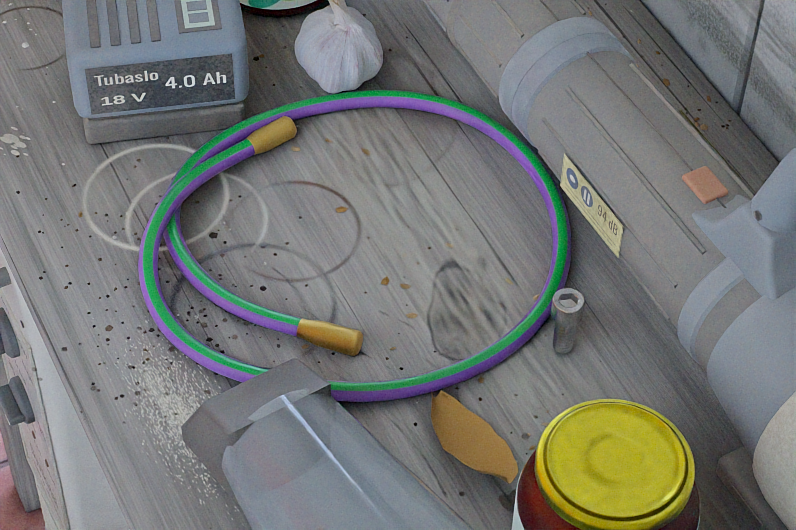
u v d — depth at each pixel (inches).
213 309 41.98
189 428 38.40
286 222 43.76
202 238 43.39
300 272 42.75
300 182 44.59
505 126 45.98
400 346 41.36
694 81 47.16
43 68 47.09
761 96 45.26
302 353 41.19
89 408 40.10
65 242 43.23
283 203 44.16
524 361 41.14
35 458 65.10
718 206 38.45
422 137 45.69
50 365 55.99
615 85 40.82
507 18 42.67
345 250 43.21
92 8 43.96
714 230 37.72
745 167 45.19
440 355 41.22
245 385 37.24
